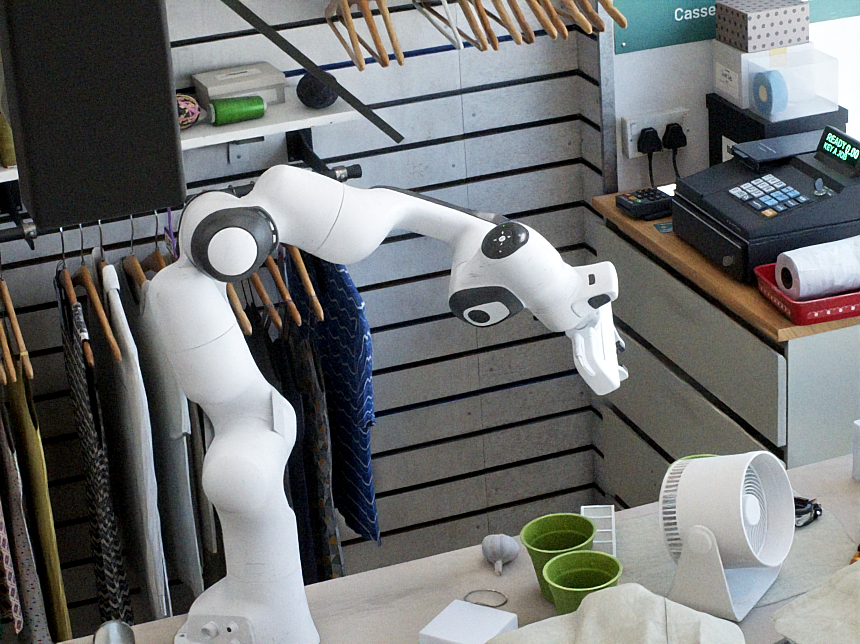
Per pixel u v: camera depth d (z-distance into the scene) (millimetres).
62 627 4068
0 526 3843
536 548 3244
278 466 2970
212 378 2936
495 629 3060
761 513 3191
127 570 4502
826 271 3767
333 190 2928
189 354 2924
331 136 4312
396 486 4663
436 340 4567
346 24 3893
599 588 3043
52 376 4283
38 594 3991
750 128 4249
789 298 3709
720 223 3951
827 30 4494
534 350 4663
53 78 354
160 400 3962
